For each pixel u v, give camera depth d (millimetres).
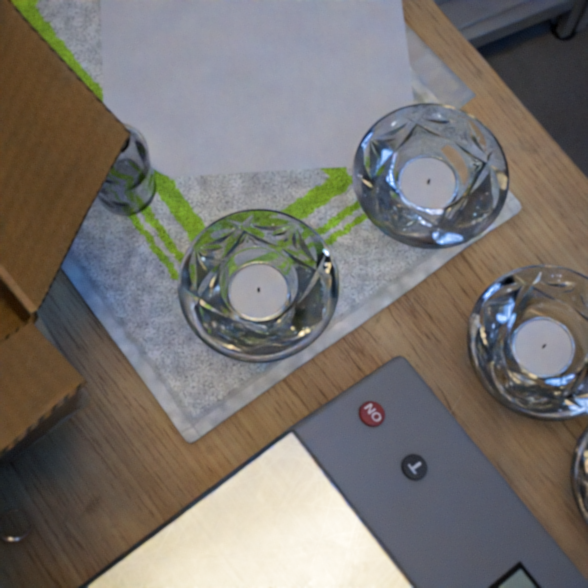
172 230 852
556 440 818
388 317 841
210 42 892
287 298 812
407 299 844
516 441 818
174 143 869
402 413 780
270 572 706
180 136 871
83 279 841
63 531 798
